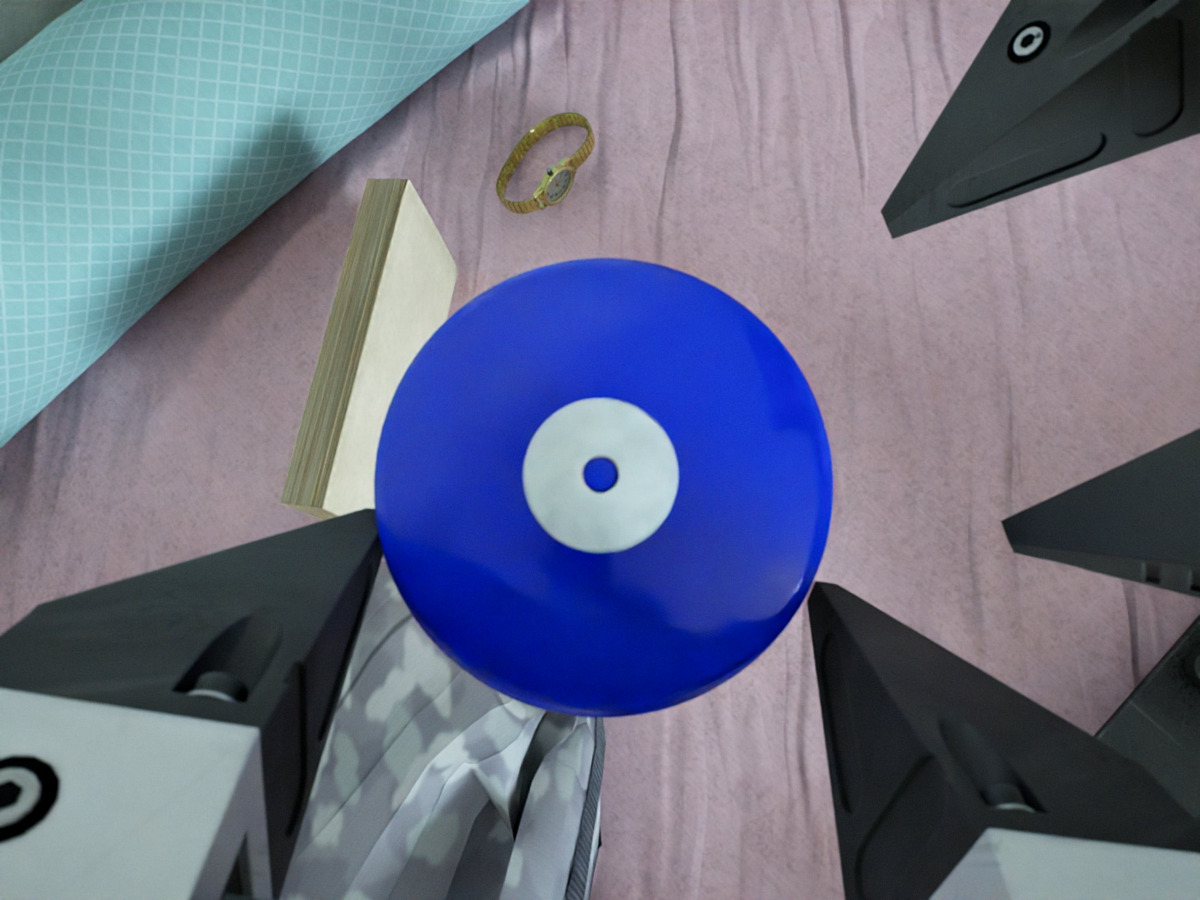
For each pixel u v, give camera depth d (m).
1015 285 0.507
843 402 0.501
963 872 0.093
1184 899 0.087
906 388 0.499
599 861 0.452
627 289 0.130
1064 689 0.446
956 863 0.094
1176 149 0.517
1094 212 0.513
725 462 0.125
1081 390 0.486
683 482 0.124
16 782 0.074
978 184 0.169
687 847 0.446
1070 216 0.514
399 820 0.415
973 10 0.559
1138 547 0.123
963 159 0.164
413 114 0.586
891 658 0.128
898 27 0.562
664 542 0.123
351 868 0.414
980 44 0.552
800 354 0.512
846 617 0.140
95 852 0.071
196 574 0.113
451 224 0.564
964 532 0.473
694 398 0.126
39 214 0.458
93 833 0.072
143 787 0.076
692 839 0.447
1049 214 0.516
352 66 0.504
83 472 0.547
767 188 0.543
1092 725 0.440
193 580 0.111
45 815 0.072
